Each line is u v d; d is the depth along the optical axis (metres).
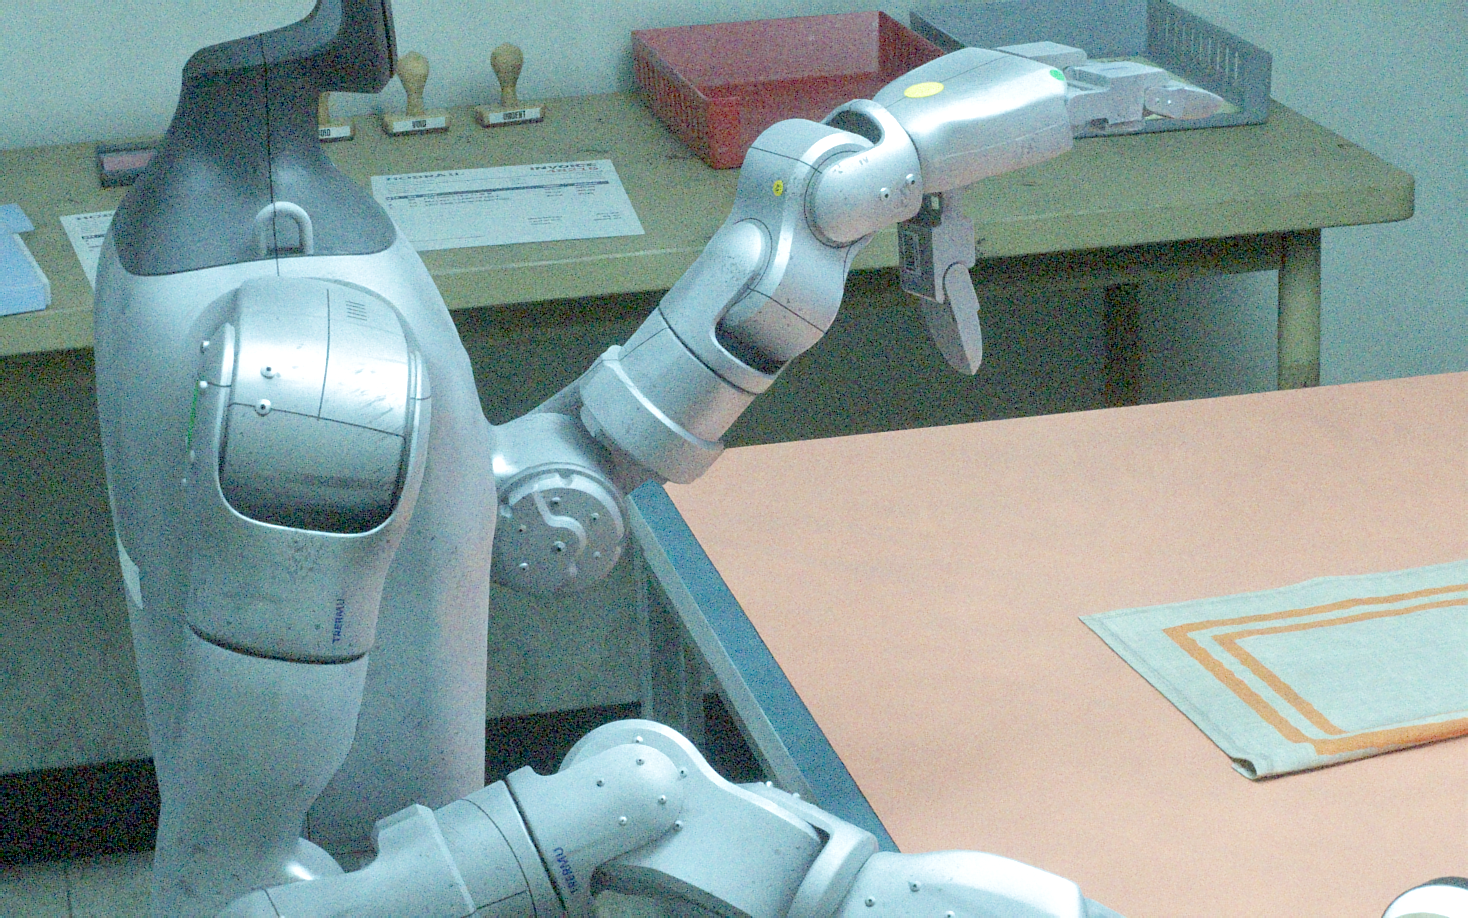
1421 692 1.723
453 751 1.286
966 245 1.547
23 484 3.348
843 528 2.004
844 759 1.679
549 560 1.497
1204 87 3.271
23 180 3.112
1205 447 2.121
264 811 1.175
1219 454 2.107
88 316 2.681
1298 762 1.634
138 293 1.235
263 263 1.226
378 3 1.245
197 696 1.169
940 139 1.504
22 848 3.453
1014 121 1.509
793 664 1.802
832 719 1.728
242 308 1.182
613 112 3.273
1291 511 2.001
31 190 3.072
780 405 3.502
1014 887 1.181
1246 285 3.580
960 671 1.783
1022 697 1.746
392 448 1.156
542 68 3.345
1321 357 3.624
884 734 1.707
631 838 1.201
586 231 2.834
